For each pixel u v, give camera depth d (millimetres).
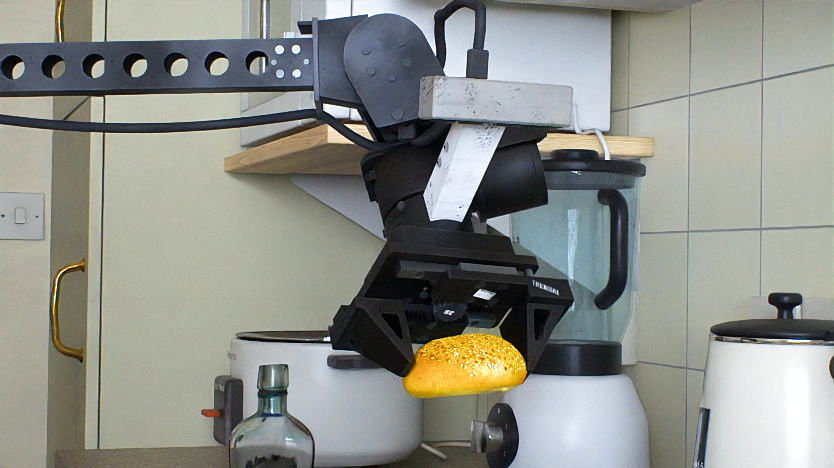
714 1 1620
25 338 2757
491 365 908
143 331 2122
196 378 2145
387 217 995
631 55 1805
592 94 1807
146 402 2122
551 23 1792
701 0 1642
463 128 919
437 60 992
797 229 1460
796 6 1469
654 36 1750
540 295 953
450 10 948
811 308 1375
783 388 1012
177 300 2138
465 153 935
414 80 991
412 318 960
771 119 1508
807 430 1005
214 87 1006
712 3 1624
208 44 1006
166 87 1005
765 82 1520
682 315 1674
